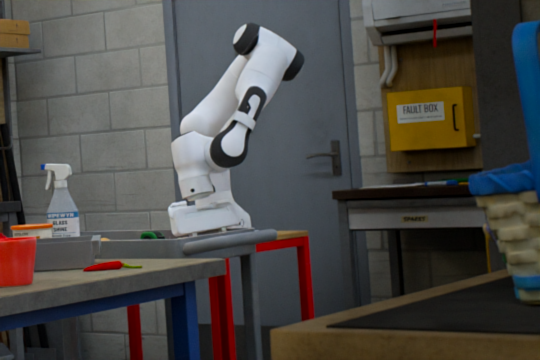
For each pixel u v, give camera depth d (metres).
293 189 5.980
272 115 6.047
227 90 4.026
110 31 6.620
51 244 3.108
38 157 6.924
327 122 5.870
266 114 6.067
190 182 3.688
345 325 1.054
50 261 3.108
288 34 5.993
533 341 0.935
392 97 5.490
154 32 6.448
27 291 2.623
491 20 1.474
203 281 6.290
